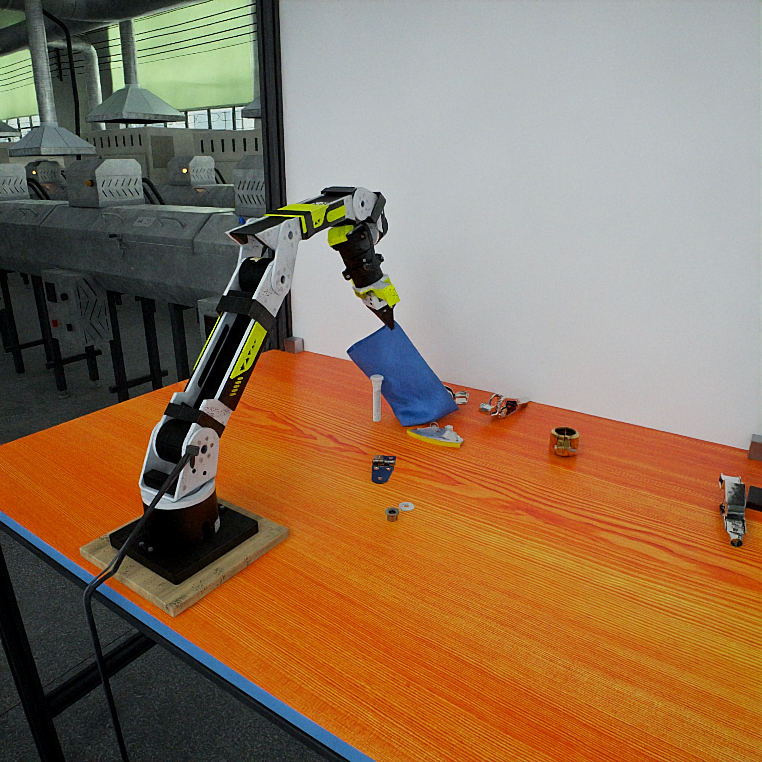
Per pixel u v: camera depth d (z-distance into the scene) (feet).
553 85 3.578
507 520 2.850
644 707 1.836
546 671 1.984
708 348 3.505
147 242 7.868
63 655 5.350
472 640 2.122
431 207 4.288
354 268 3.448
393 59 4.121
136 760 4.383
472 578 2.448
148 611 2.248
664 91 3.250
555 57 3.523
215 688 5.050
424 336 4.639
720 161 3.195
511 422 3.930
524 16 3.552
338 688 1.921
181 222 7.515
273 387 4.530
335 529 2.779
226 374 2.571
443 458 3.452
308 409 4.130
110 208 8.709
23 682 3.808
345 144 4.547
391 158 4.357
